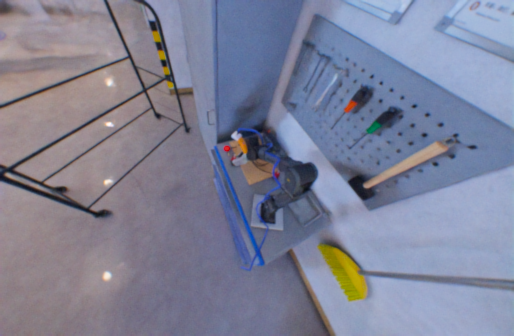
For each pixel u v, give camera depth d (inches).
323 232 37.10
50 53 97.80
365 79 20.12
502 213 13.93
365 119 21.39
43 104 75.28
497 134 12.69
